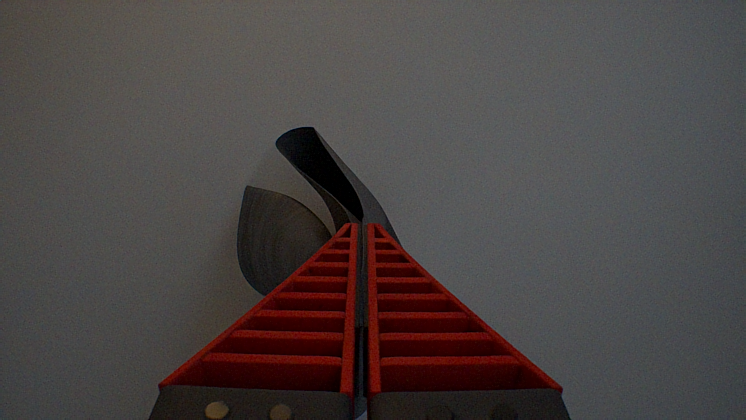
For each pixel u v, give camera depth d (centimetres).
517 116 47.4
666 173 46.7
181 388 8.8
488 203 46.0
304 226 26.3
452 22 49.0
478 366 9.8
